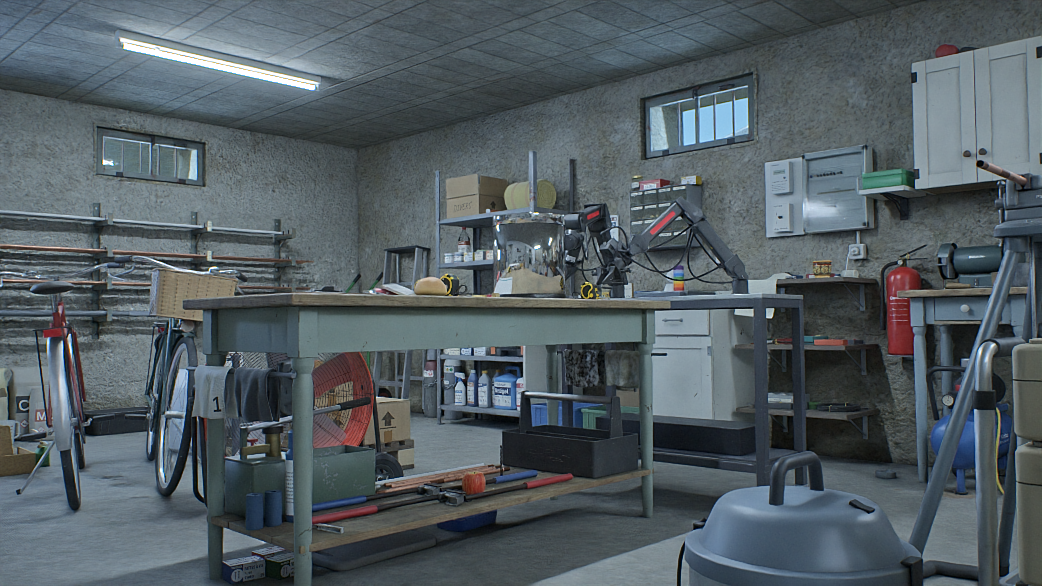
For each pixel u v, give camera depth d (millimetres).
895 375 4240
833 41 4495
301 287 6797
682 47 4840
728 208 4920
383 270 7257
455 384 6361
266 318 2216
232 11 4220
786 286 4571
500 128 6276
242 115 6302
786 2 4172
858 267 4374
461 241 6178
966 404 1780
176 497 3560
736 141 4922
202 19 4326
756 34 4633
